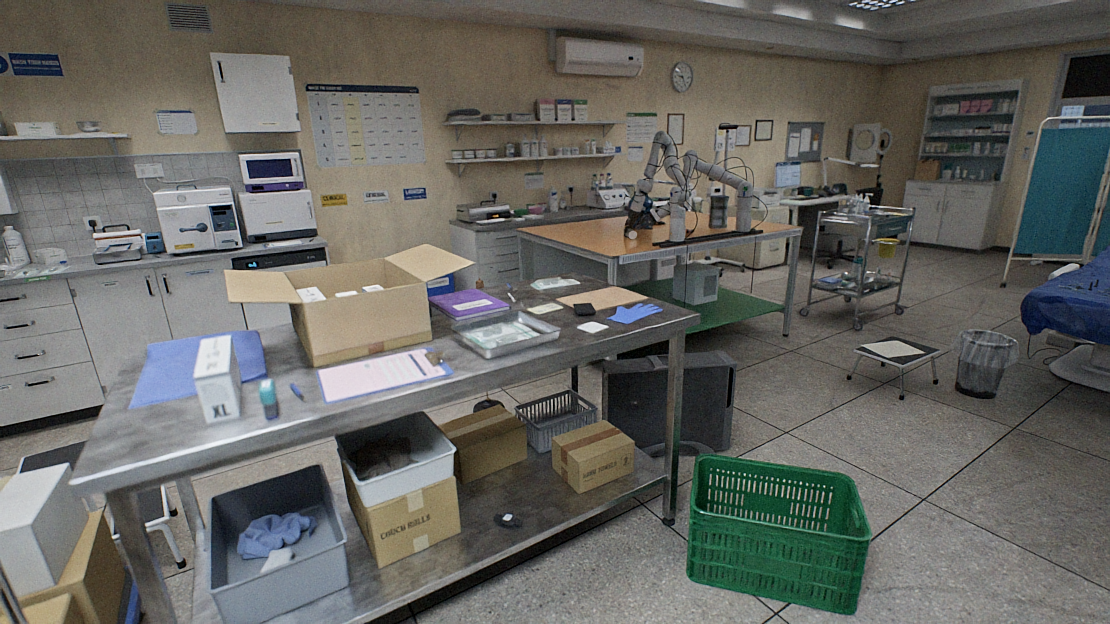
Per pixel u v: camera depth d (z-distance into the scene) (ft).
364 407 4.074
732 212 20.254
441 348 5.145
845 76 23.075
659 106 17.888
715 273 13.528
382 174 13.565
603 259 10.144
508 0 12.711
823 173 23.930
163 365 4.888
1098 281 9.510
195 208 10.119
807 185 23.493
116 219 10.860
